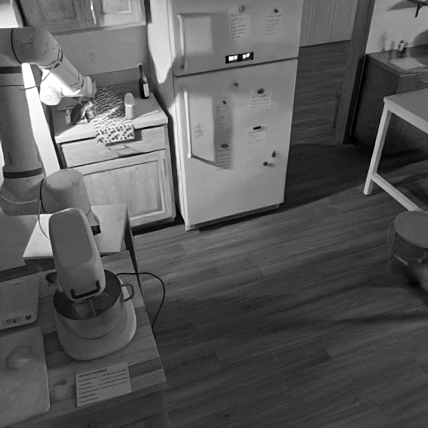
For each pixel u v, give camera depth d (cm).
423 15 352.5
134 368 128.1
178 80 235.9
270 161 292.0
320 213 325.9
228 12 223.2
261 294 265.5
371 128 371.3
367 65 357.6
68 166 257.3
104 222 199.9
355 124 391.6
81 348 129.9
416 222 258.5
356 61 357.9
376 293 263.6
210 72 240.5
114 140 255.0
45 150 243.4
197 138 261.8
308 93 499.4
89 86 222.6
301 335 241.4
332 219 320.0
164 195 293.9
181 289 270.4
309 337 240.3
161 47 250.2
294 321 249.0
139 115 260.0
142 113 262.2
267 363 228.3
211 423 204.4
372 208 328.9
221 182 288.4
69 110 270.0
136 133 259.5
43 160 246.5
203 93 245.5
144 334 137.4
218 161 277.2
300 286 269.7
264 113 267.5
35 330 138.5
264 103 263.1
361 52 351.8
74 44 276.6
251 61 243.9
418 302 257.3
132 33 284.6
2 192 176.6
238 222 320.3
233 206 304.9
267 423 203.7
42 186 177.8
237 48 236.5
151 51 280.9
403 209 327.0
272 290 267.8
